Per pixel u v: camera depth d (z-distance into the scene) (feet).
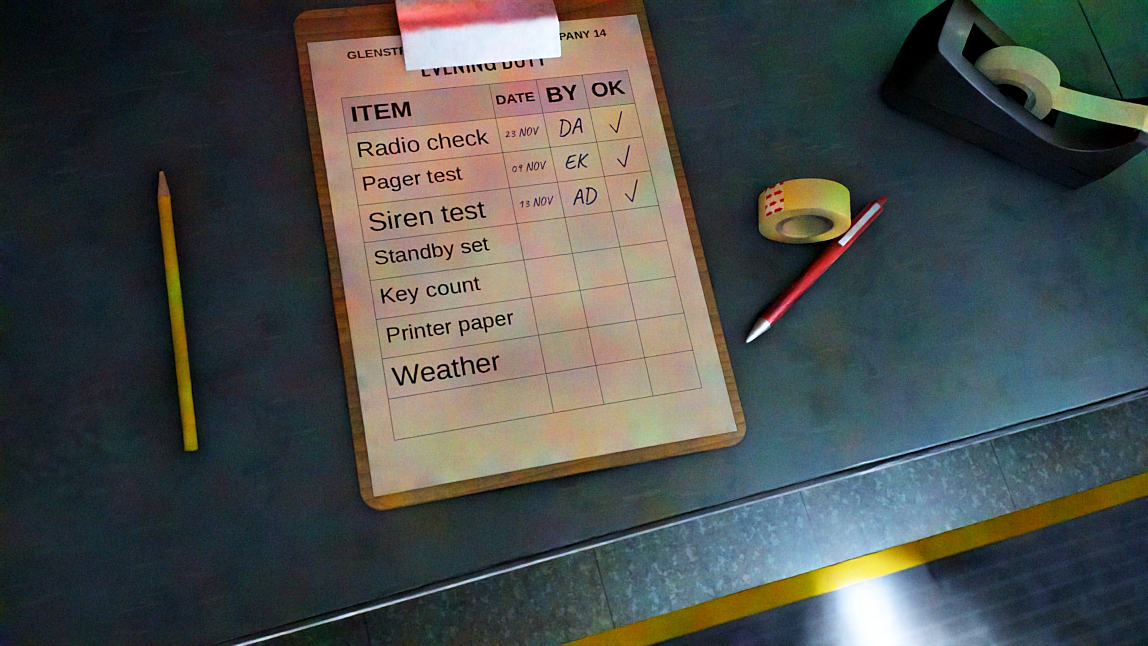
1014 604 4.519
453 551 1.786
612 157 2.044
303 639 4.024
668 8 2.185
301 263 1.895
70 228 1.846
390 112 1.995
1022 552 4.596
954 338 2.063
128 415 1.768
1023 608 4.520
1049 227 2.175
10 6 1.952
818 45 2.218
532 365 1.891
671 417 1.904
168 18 1.996
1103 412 4.872
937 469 4.653
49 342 1.782
